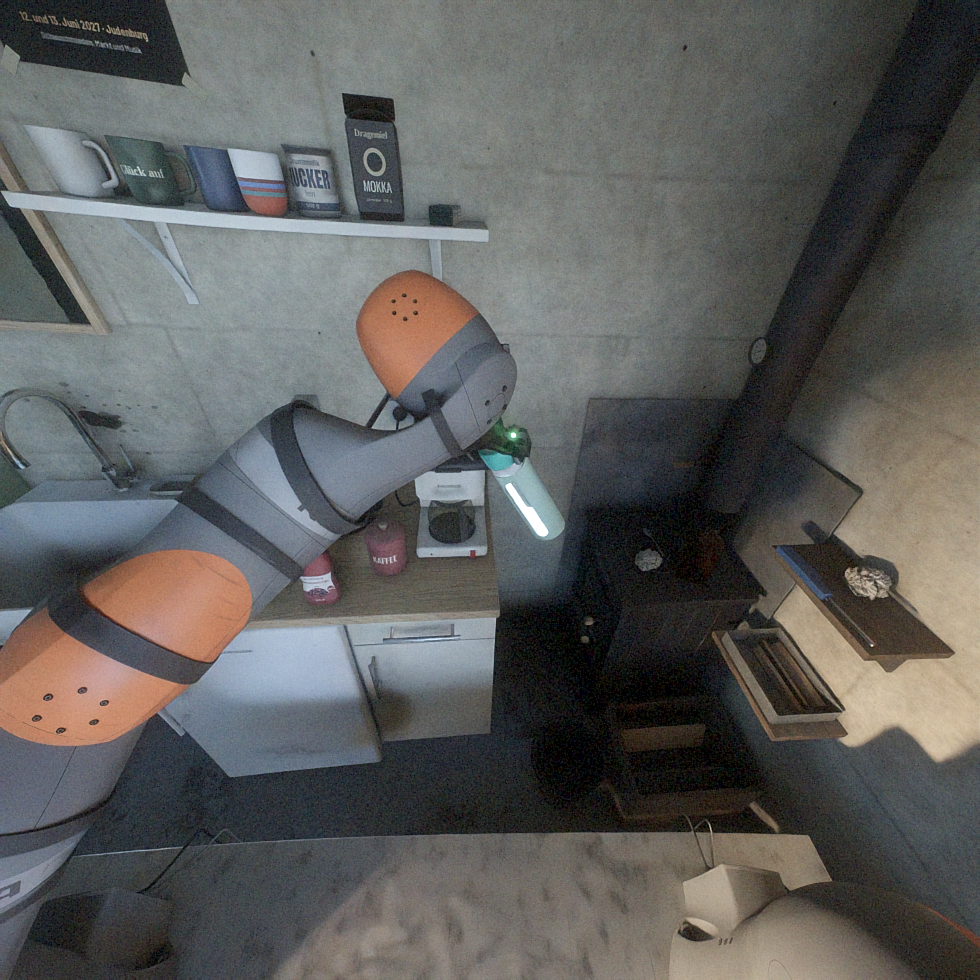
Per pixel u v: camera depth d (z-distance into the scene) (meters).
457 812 1.381
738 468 1.114
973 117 0.787
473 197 0.982
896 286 0.899
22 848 0.356
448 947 0.682
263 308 1.085
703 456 1.501
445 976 0.660
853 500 0.968
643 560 1.264
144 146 0.786
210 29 0.805
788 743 1.214
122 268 1.011
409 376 0.398
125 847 1.298
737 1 0.845
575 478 1.522
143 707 0.324
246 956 0.672
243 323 1.103
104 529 1.313
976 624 0.777
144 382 1.174
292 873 0.743
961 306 0.792
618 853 0.781
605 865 0.767
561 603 1.953
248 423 1.275
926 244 0.848
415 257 1.046
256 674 1.051
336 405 1.265
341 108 0.875
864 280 0.965
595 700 1.544
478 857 0.767
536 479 0.765
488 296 1.117
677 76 0.895
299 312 1.098
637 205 1.023
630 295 1.149
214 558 0.341
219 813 1.361
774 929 0.458
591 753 1.411
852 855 1.041
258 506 0.359
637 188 1.002
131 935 0.639
